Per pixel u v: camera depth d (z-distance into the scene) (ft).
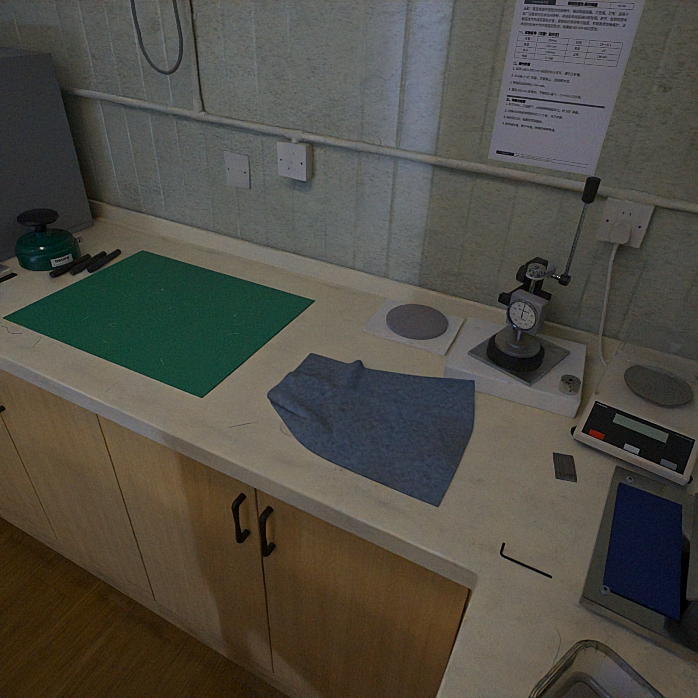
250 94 4.350
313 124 4.222
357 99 3.956
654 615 2.266
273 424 3.286
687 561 2.489
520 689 2.098
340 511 2.781
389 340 4.104
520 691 2.092
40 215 4.749
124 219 5.748
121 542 4.709
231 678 4.796
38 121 4.847
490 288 4.214
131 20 4.527
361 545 2.994
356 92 3.933
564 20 3.136
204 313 4.310
